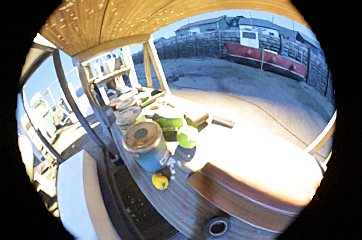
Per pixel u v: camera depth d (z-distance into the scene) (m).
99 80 0.805
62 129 1.063
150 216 0.279
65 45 0.126
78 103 1.053
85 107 1.148
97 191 0.197
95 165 0.306
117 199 0.215
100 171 0.294
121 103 0.415
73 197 0.097
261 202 0.091
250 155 0.204
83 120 0.308
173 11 0.249
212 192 0.175
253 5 0.094
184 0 0.164
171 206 0.168
